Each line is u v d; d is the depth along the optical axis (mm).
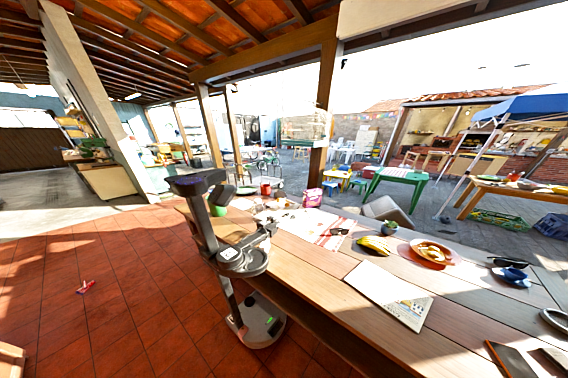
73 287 1360
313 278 762
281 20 1472
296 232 1100
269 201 1572
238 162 3923
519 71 4964
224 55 1954
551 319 586
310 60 1839
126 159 2404
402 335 554
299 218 1275
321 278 763
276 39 1536
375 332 561
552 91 1507
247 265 566
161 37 1852
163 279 1442
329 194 3248
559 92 1473
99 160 2990
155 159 3230
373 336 550
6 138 4344
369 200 3127
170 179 458
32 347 988
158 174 3065
